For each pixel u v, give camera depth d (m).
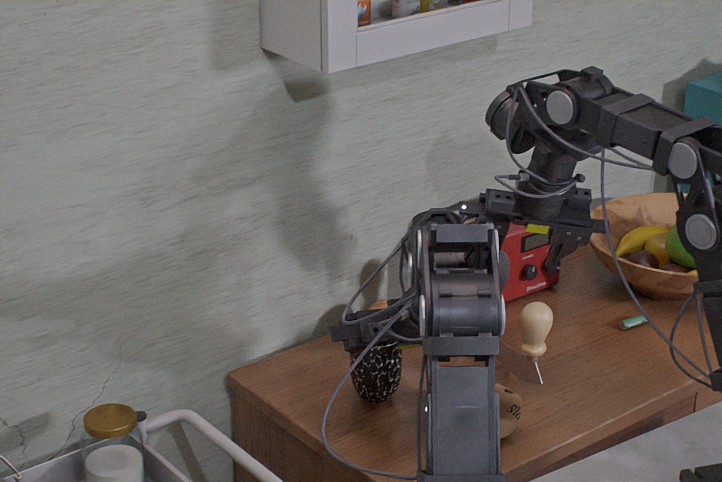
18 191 1.707
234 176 1.908
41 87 1.679
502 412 1.810
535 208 1.801
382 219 2.112
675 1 2.372
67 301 1.806
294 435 1.881
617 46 2.317
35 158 1.706
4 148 1.675
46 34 1.659
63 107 1.707
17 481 1.697
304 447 1.888
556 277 2.221
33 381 1.815
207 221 1.905
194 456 2.036
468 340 1.363
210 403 2.021
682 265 2.164
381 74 2.012
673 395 1.948
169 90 1.795
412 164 2.112
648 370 1.993
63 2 1.659
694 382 1.971
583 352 2.040
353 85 1.986
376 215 2.101
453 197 2.193
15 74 1.651
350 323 1.560
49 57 1.672
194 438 2.024
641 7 2.322
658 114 1.635
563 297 2.200
